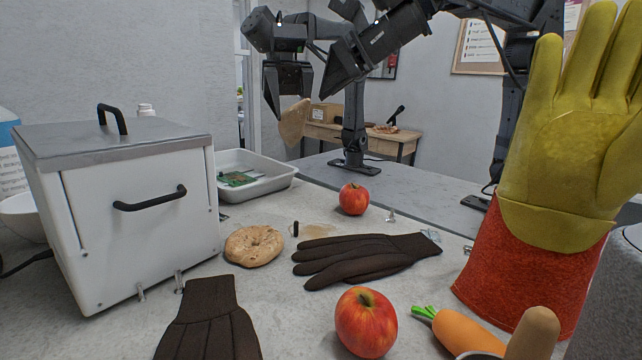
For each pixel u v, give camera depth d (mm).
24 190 495
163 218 348
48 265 403
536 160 285
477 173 1905
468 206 743
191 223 380
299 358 289
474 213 708
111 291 323
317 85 2593
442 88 1917
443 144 2002
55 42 557
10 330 304
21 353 281
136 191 316
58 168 258
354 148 965
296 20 624
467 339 275
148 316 329
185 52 750
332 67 490
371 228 543
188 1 723
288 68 571
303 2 2404
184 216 370
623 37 250
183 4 716
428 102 1998
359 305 284
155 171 326
